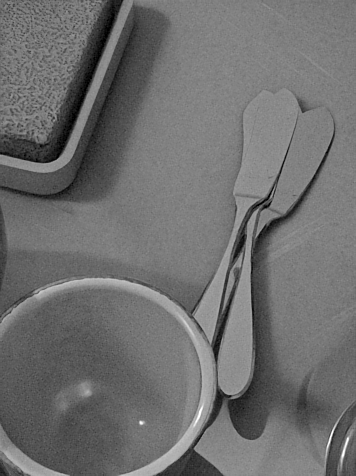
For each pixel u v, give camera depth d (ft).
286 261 1.959
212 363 1.595
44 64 2.014
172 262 1.956
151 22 2.211
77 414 1.783
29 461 1.523
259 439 1.804
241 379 1.799
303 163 2.044
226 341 1.846
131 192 2.023
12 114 1.961
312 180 2.040
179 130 2.089
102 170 2.045
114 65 2.106
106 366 1.776
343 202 2.018
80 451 1.761
